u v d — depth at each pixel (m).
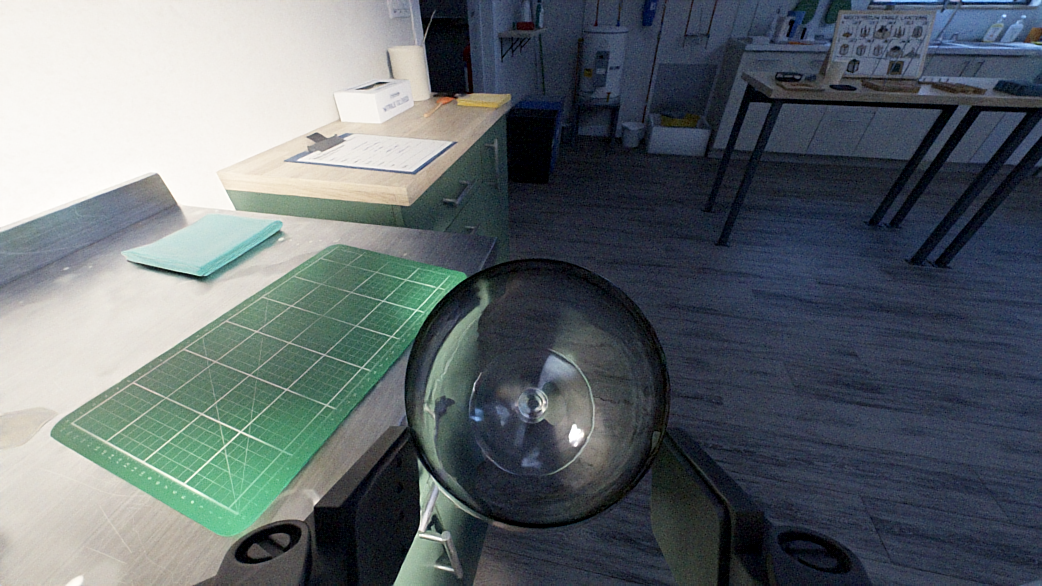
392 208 0.746
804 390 1.480
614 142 4.033
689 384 1.504
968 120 2.102
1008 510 1.132
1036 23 3.025
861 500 1.155
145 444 0.319
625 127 3.786
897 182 2.374
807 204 2.812
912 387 1.490
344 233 0.612
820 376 1.534
